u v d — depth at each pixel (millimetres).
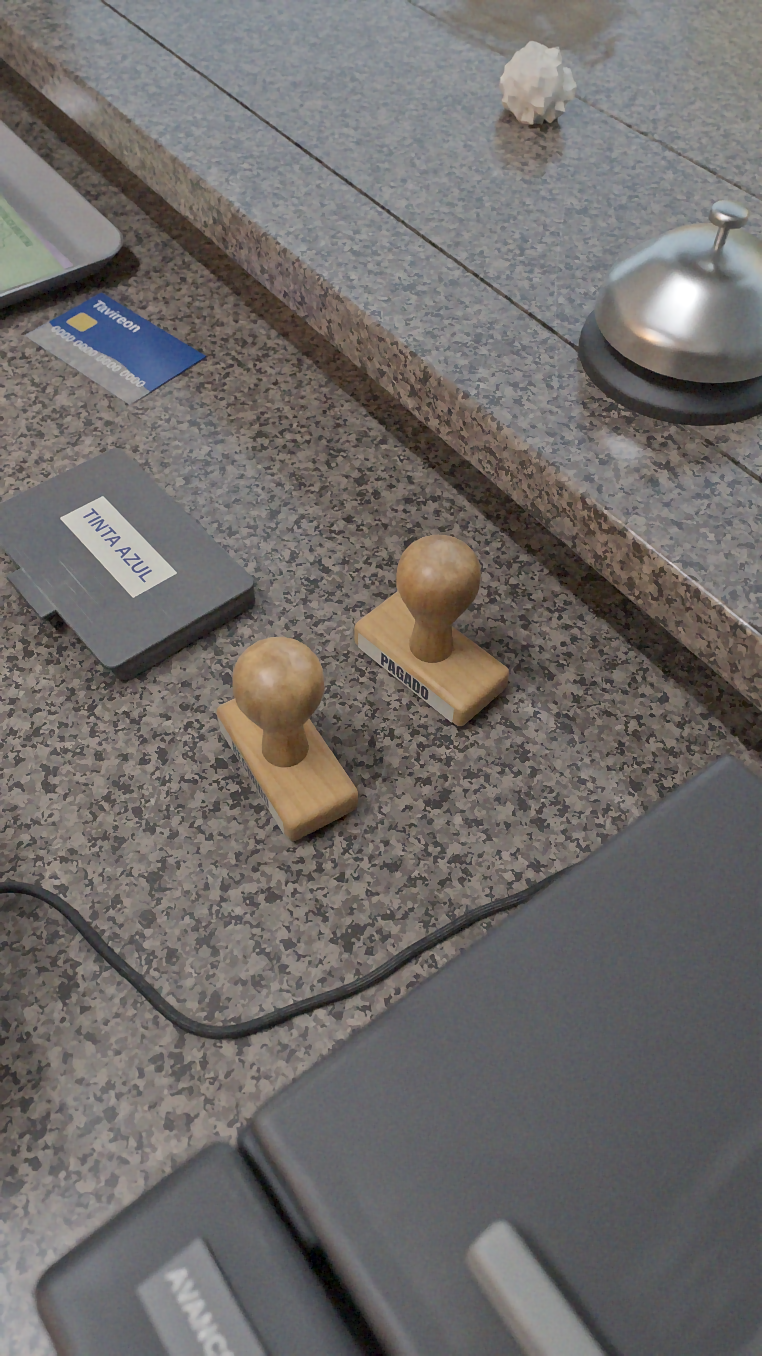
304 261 452
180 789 384
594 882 224
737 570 347
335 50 574
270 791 365
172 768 389
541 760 394
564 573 452
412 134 520
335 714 405
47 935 349
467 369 409
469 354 415
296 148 510
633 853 228
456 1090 197
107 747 394
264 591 443
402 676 405
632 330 379
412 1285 178
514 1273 166
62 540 438
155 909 355
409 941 350
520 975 211
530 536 465
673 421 391
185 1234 184
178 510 450
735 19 604
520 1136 193
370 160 504
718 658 351
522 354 415
